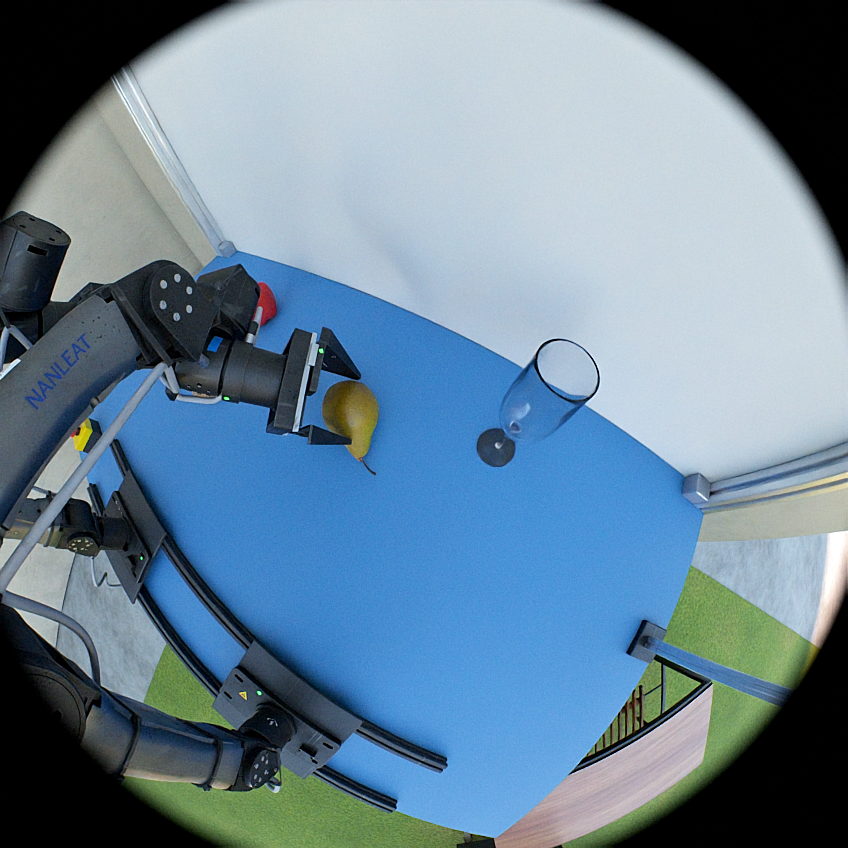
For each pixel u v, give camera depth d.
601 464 0.352
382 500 0.351
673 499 0.322
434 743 0.225
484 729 0.230
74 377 0.070
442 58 0.096
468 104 0.130
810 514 0.228
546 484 0.348
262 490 0.360
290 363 0.227
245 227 0.468
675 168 0.087
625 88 0.061
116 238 0.683
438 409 0.392
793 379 0.106
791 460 0.144
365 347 0.435
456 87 0.118
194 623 0.286
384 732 0.229
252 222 0.439
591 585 0.294
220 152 0.269
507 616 0.291
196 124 0.209
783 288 0.076
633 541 0.308
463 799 0.175
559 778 0.173
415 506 0.347
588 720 0.214
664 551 0.296
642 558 0.298
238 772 0.097
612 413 0.357
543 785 0.171
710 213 0.092
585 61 0.058
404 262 0.358
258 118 0.195
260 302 0.416
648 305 0.196
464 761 0.209
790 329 0.088
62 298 0.560
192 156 0.289
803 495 0.120
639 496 0.330
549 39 0.054
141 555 0.289
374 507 0.348
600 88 0.071
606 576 0.296
